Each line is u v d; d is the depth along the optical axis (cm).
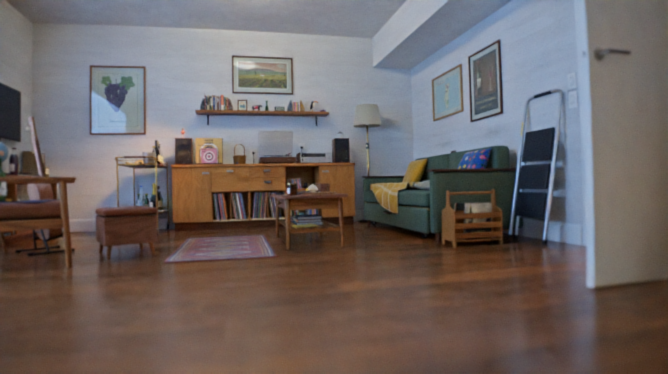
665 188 187.4
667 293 164.9
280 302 173.2
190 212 482.3
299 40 562.6
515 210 361.5
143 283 211.9
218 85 537.0
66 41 493.9
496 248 301.9
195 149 529.5
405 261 260.8
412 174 502.2
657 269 185.8
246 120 545.0
